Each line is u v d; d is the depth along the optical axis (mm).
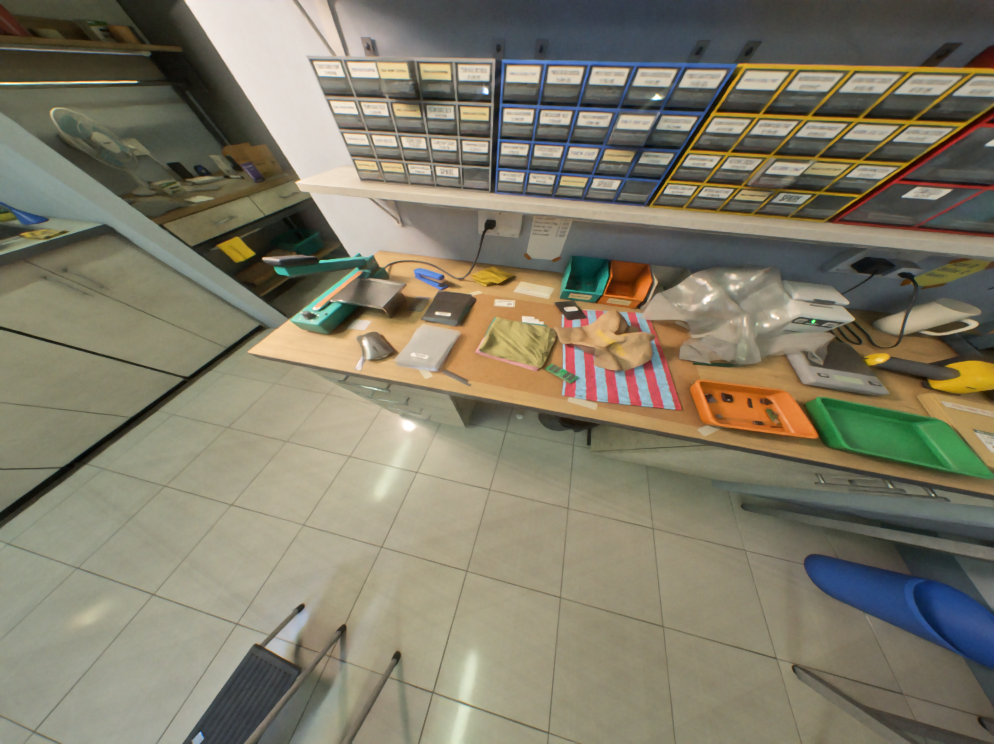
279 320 1619
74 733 668
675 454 667
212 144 1509
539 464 1147
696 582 888
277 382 1420
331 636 789
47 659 749
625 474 1125
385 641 784
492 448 1192
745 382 456
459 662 759
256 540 945
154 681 726
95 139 1044
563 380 452
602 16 304
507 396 428
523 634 799
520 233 596
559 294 628
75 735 666
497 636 795
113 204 885
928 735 611
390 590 861
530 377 455
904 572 916
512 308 587
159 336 1199
